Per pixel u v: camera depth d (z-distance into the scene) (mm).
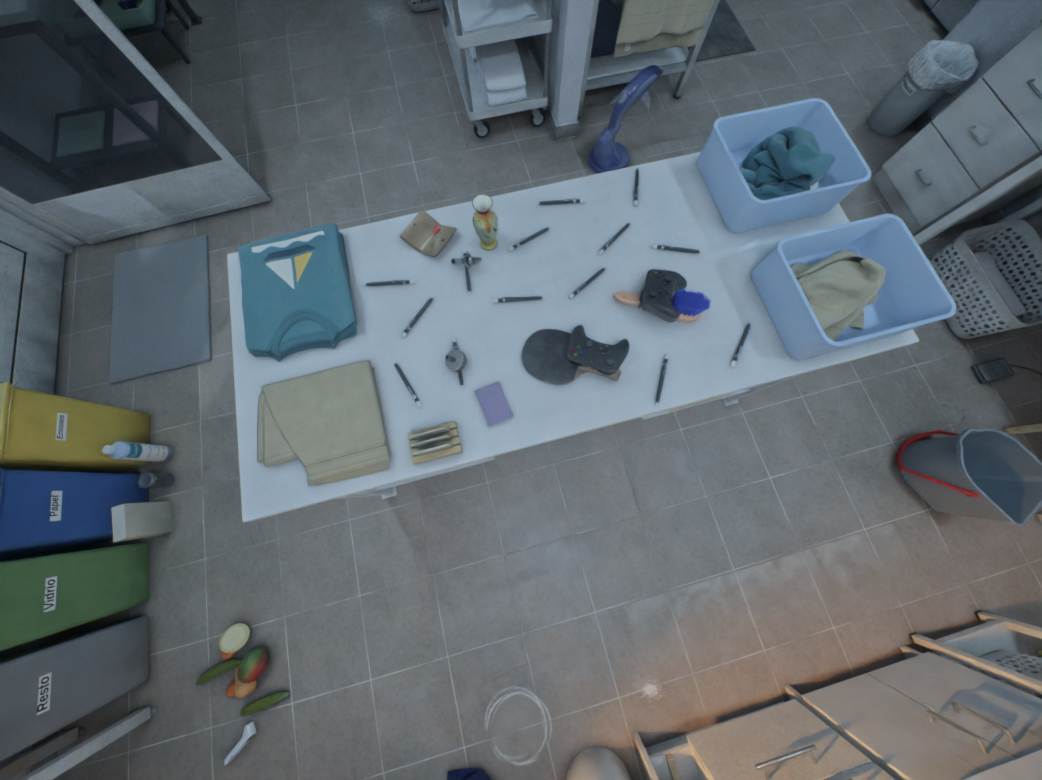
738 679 1411
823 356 910
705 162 1023
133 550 1465
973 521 1564
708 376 896
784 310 885
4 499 1134
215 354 1758
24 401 1242
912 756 988
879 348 916
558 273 971
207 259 1893
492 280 965
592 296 953
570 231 1005
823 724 1171
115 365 1735
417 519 1563
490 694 1397
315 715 1378
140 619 1430
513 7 1655
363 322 932
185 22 2320
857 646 1441
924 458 1519
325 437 825
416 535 1546
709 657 1430
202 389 1713
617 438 1656
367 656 1430
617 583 1499
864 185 2029
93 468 1483
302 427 832
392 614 1468
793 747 1120
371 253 986
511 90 1926
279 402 847
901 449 1623
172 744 1352
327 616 1466
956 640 1359
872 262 858
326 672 1415
